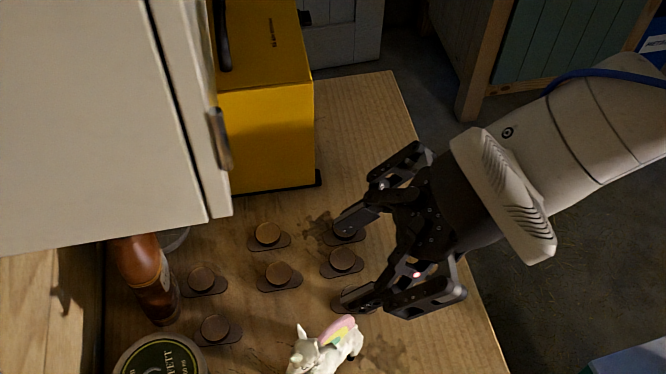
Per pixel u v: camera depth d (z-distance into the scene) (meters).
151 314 0.735
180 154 0.330
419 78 2.289
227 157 0.338
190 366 0.671
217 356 0.754
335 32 2.173
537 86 2.080
